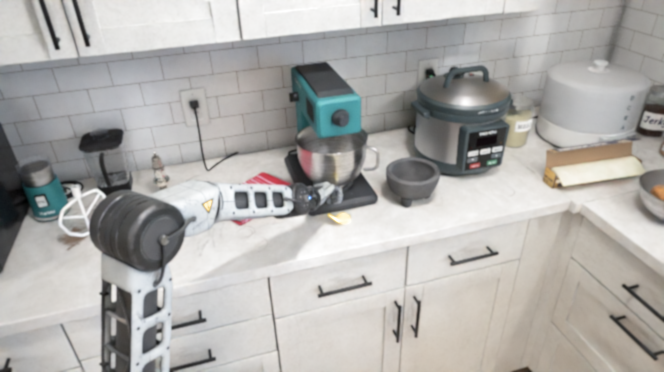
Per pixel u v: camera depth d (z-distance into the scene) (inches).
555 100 80.13
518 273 61.61
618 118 67.13
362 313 57.03
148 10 44.16
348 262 51.67
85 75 56.91
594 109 69.94
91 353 47.66
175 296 46.29
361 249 50.35
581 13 72.92
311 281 51.49
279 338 54.55
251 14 46.70
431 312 60.80
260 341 53.88
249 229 53.07
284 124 67.76
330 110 49.37
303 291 51.90
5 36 41.89
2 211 49.75
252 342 53.59
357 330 58.34
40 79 55.71
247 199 37.65
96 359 48.24
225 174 63.42
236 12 46.21
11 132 57.71
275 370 57.16
